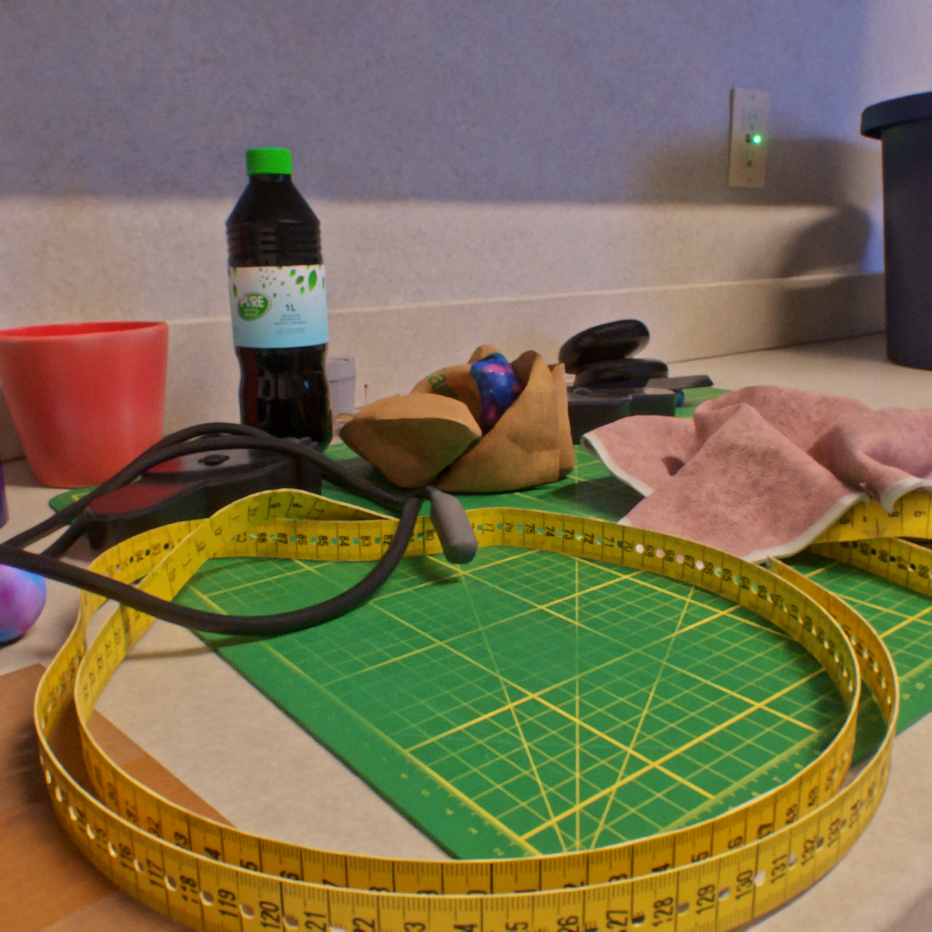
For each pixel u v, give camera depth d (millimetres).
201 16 661
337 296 774
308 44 716
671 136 991
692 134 1011
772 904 188
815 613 302
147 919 189
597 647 316
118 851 195
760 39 1053
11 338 509
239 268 563
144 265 669
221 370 702
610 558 397
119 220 653
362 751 254
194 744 263
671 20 958
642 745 254
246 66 688
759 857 183
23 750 254
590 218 939
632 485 452
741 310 1096
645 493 445
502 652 313
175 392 683
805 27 1101
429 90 792
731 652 310
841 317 1238
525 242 891
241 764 252
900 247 952
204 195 687
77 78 618
